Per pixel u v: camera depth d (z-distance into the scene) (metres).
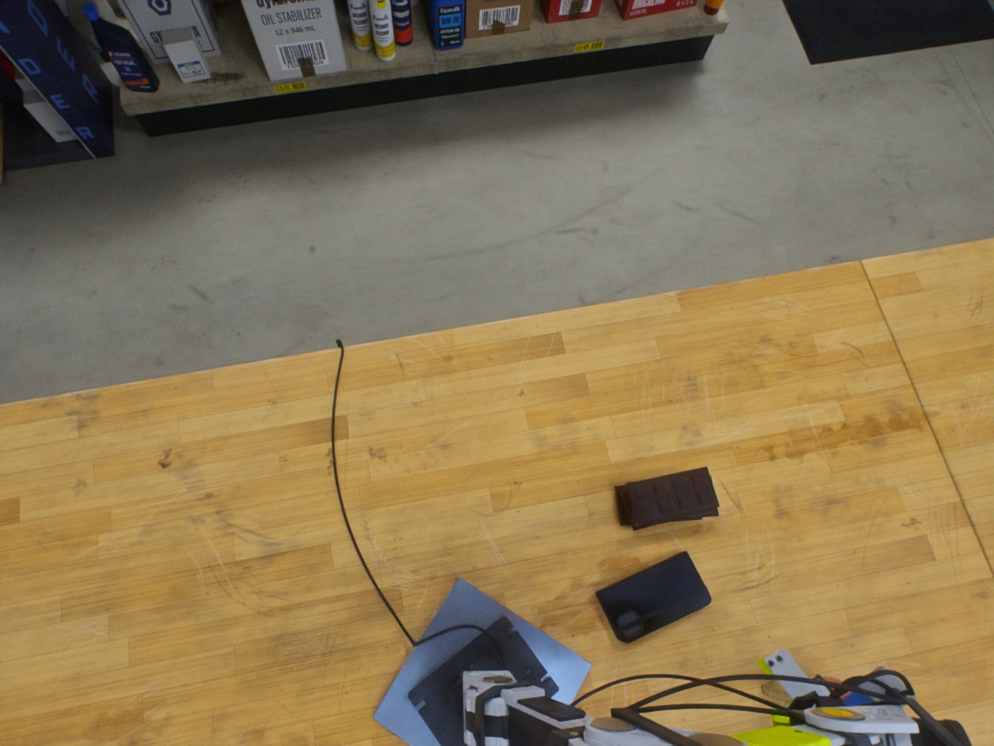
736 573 0.741
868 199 1.850
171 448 0.772
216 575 0.730
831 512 0.764
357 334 1.695
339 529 0.747
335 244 1.774
